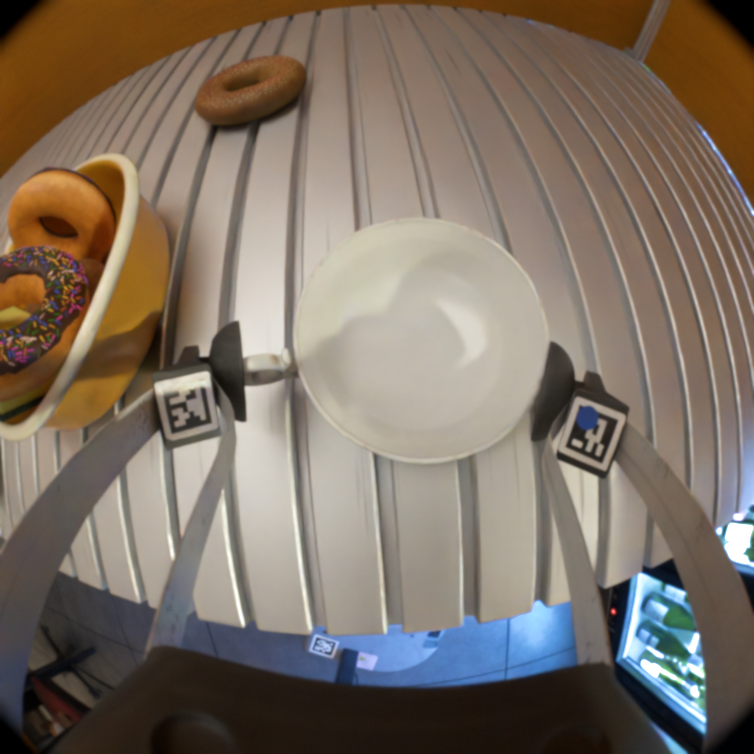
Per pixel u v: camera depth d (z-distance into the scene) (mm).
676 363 174
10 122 198
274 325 184
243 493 169
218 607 157
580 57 242
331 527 164
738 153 170
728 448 153
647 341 172
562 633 741
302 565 162
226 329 119
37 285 115
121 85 287
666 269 180
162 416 88
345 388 148
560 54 241
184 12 213
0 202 279
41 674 372
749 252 181
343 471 169
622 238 186
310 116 217
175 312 201
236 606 157
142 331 163
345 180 201
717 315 172
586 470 89
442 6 274
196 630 795
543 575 159
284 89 198
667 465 57
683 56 151
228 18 258
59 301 110
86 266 152
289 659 774
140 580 167
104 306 120
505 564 155
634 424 164
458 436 129
